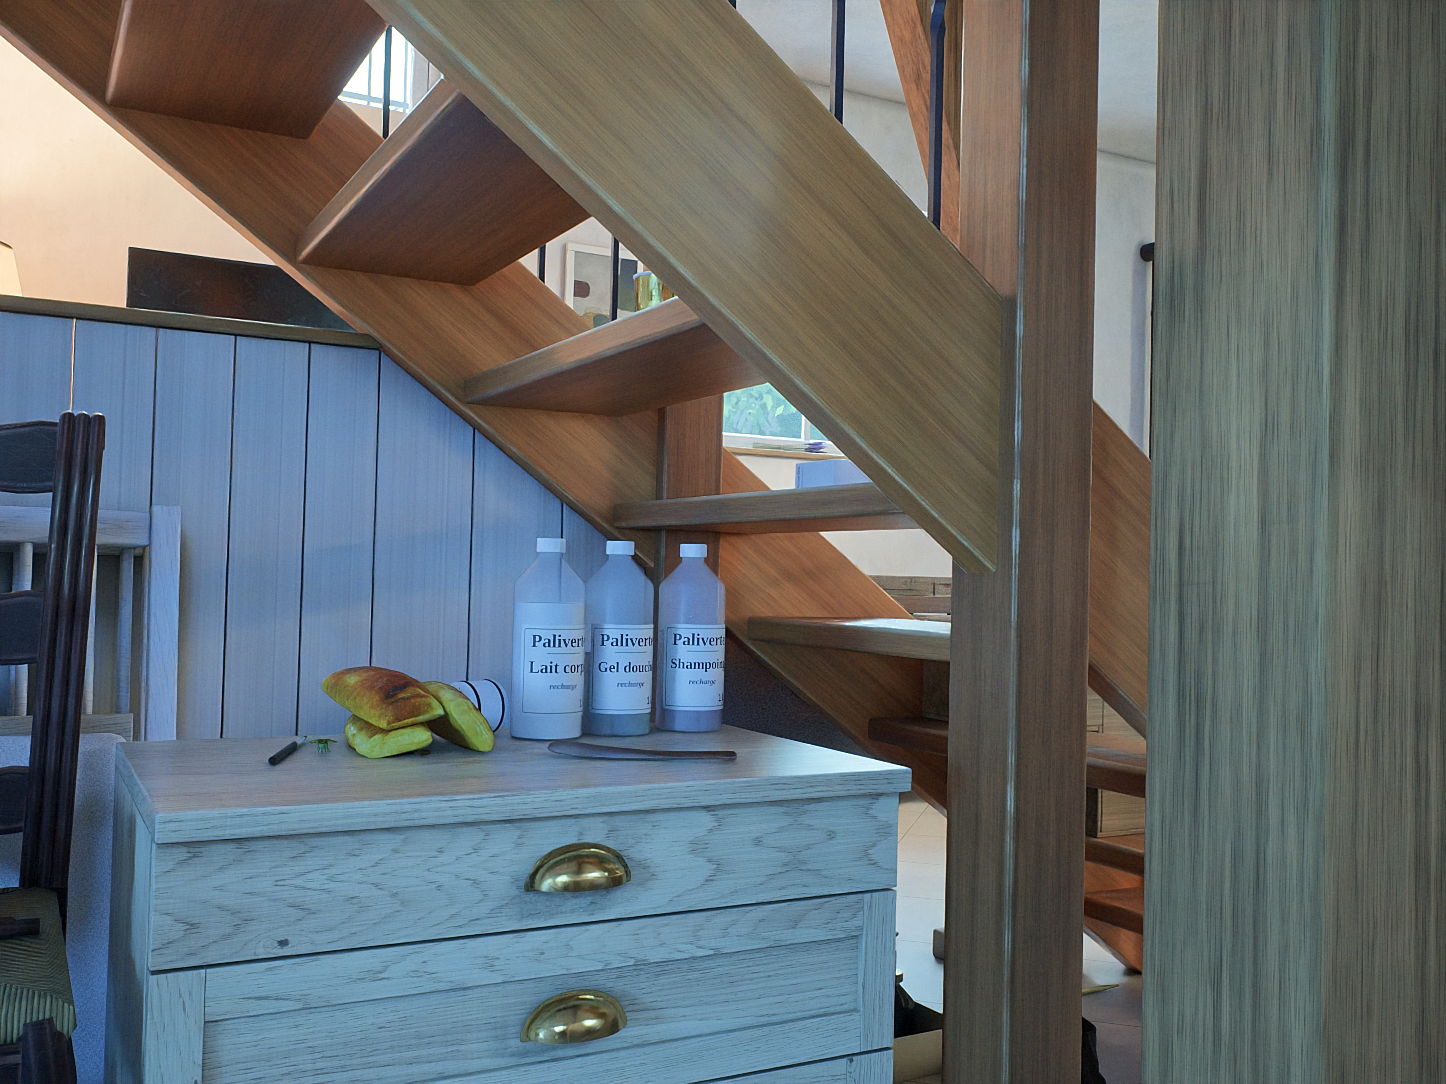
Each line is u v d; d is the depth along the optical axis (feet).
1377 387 3.403
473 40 3.715
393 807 3.582
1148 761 3.770
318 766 4.126
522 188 4.871
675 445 7.014
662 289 5.519
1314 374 3.332
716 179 4.085
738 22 4.129
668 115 4.007
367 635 6.411
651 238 3.977
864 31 15.121
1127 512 4.905
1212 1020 3.537
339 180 6.281
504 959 3.796
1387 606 3.412
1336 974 3.299
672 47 4.016
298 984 3.521
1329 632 3.304
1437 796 3.503
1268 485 3.439
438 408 6.593
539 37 3.810
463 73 3.751
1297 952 3.313
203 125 5.991
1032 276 4.567
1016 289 4.559
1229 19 3.605
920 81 8.614
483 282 6.617
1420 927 3.462
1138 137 18.470
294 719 6.242
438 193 4.964
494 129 4.224
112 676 5.868
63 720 4.403
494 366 6.640
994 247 4.670
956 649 4.778
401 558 6.495
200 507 6.052
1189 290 3.695
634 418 7.009
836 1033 4.339
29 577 5.366
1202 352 3.646
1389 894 3.402
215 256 13.281
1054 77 4.626
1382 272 3.418
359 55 5.163
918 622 7.001
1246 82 3.547
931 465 4.471
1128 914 8.081
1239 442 3.525
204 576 6.057
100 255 12.777
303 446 6.276
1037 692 4.556
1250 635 3.472
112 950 4.371
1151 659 3.771
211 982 3.416
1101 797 7.306
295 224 6.181
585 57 3.878
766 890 4.217
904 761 7.829
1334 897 3.299
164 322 5.946
